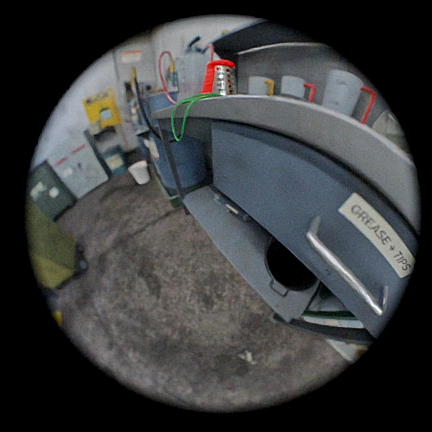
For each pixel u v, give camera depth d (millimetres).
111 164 1500
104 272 658
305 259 147
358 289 51
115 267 709
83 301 428
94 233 895
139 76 970
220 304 629
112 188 1457
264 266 591
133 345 356
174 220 1066
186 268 782
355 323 192
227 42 214
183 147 845
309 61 171
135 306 550
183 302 623
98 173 1406
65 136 693
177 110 209
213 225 769
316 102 283
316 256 127
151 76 1102
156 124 637
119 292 587
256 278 549
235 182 204
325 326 199
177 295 650
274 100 71
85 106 682
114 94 934
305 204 114
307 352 338
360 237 68
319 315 340
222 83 140
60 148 613
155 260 801
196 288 693
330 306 396
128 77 860
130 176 1666
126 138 1689
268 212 173
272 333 483
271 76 350
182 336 472
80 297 437
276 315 535
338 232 90
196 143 909
